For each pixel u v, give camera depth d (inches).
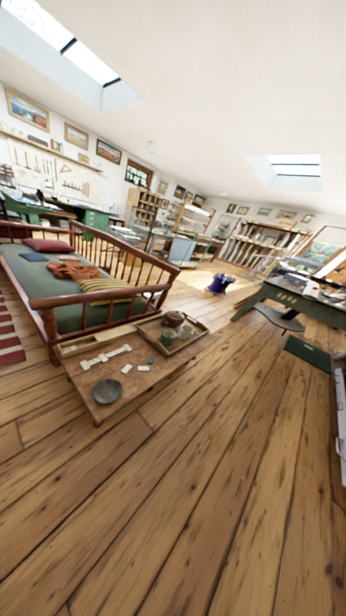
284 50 48.47
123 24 52.92
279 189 159.93
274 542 23.27
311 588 20.71
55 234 155.86
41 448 26.09
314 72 52.05
